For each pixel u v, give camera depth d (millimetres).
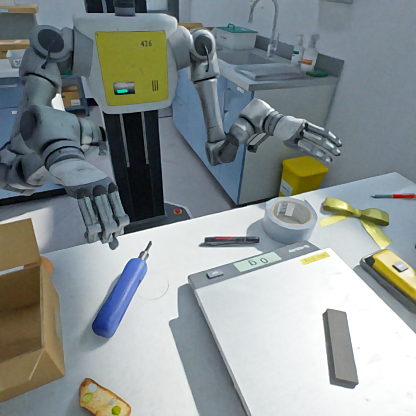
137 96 955
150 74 930
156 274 520
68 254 548
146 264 506
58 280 501
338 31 1577
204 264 543
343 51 1575
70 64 836
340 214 673
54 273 512
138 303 472
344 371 348
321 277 470
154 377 385
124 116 1168
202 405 361
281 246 587
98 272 518
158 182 1436
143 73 918
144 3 968
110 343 418
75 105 3270
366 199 729
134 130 1221
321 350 375
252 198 1980
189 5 3352
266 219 602
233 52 2080
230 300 430
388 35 1334
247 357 365
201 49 944
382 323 409
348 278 470
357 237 617
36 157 609
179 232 608
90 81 895
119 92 926
